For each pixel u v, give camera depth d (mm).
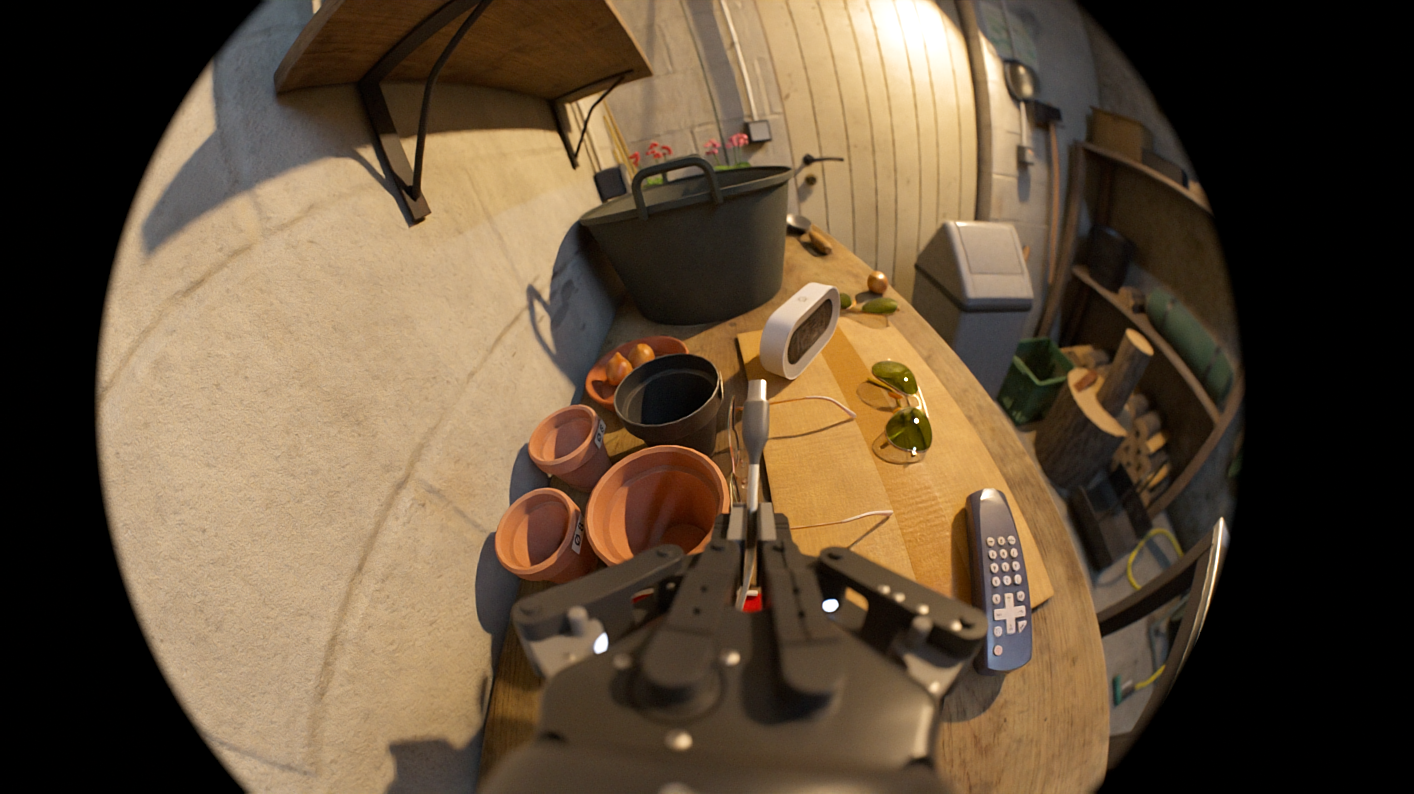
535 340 391
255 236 72
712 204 378
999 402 1083
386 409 184
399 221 191
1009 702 82
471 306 284
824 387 357
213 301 52
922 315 1025
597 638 72
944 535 198
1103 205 416
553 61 267
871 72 612
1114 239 377
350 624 113
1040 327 1046
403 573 168
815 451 300
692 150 870
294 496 104
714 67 663
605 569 95
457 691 168
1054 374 898
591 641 71
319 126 89
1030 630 100
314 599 96
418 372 217
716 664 56
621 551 215
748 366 420
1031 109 392
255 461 82
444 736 132
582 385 501
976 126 618
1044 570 131
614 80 437
